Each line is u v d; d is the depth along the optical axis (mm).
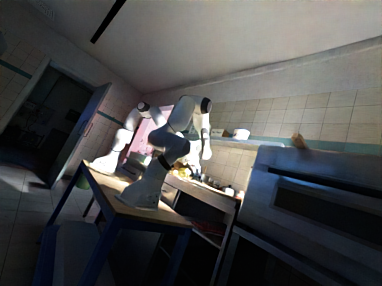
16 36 2765
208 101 988
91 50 3212
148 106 1528
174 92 3229
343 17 1333
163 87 3538
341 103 1332
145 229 641
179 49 2286
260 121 1736
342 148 1213
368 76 1298
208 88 2561
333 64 1496
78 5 2255
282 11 1424
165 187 1246
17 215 1657
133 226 611
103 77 3628
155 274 1082
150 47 2473
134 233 1264
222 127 2049
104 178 1062
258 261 1124
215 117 2201
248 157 1660
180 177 1283
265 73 1950
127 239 1290
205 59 2282
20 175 2709
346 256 510
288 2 1356
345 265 531
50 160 4444
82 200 2618
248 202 747
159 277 1107
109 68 3644
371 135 1149
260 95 1869
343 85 1376
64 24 2774
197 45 2100
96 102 3002
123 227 589
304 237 612
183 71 2732
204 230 957
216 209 1466
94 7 2172
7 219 1553
